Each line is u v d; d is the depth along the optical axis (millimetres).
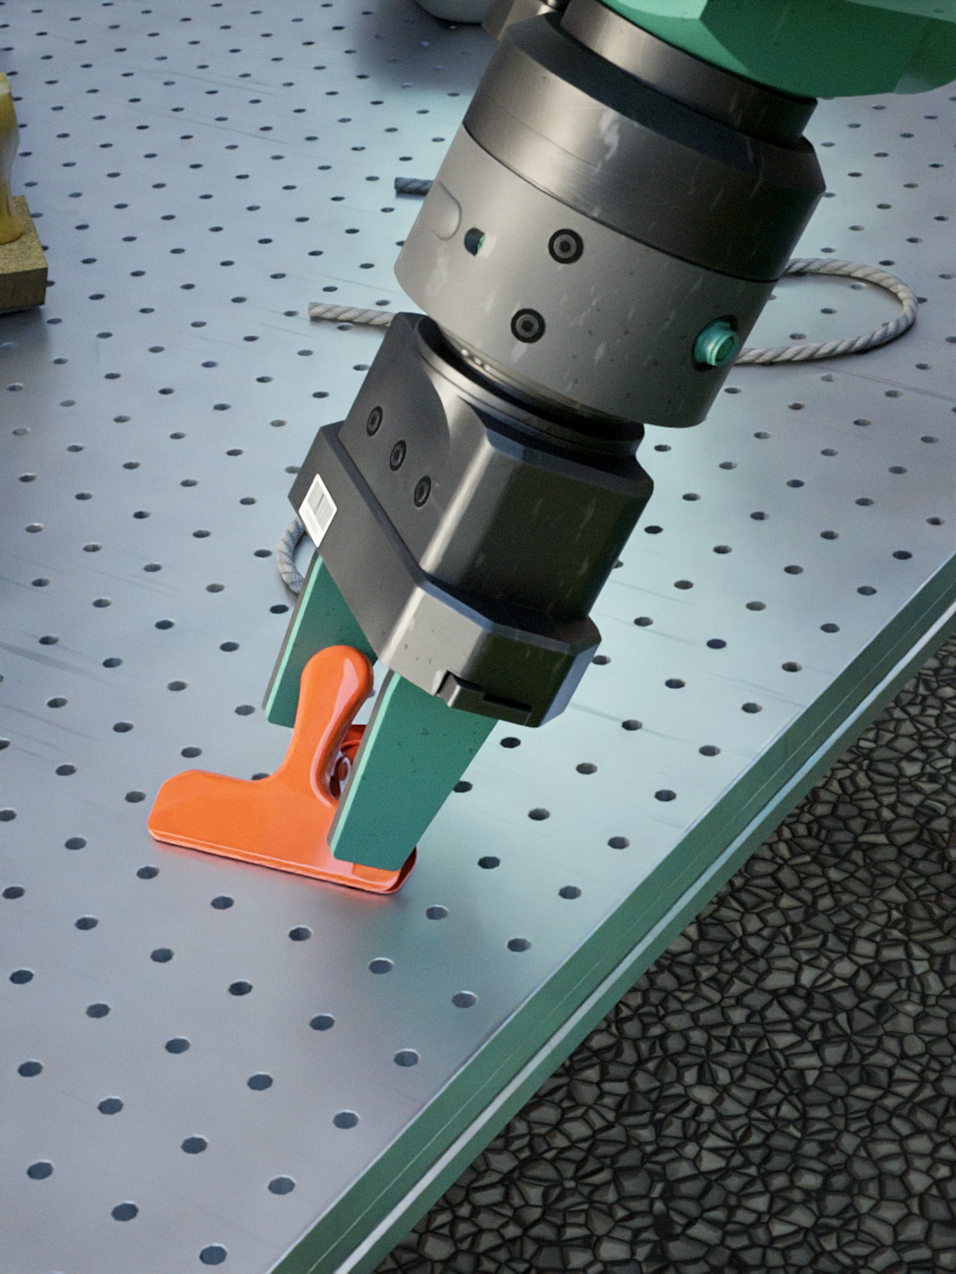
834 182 1074
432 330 650
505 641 619
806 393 911
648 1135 1614
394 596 630
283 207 1073
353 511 662
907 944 1763
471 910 668
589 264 598
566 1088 1653
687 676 759
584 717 742
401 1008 636
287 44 1245
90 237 1053
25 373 948
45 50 1251
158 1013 638
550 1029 656
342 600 707
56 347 966
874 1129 1611
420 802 665
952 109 1140
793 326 958
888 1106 1628
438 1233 1549
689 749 727
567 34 610
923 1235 1533
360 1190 589
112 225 1063
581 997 666
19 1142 601
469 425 623
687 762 722
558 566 633
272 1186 589
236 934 664
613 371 609
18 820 710
